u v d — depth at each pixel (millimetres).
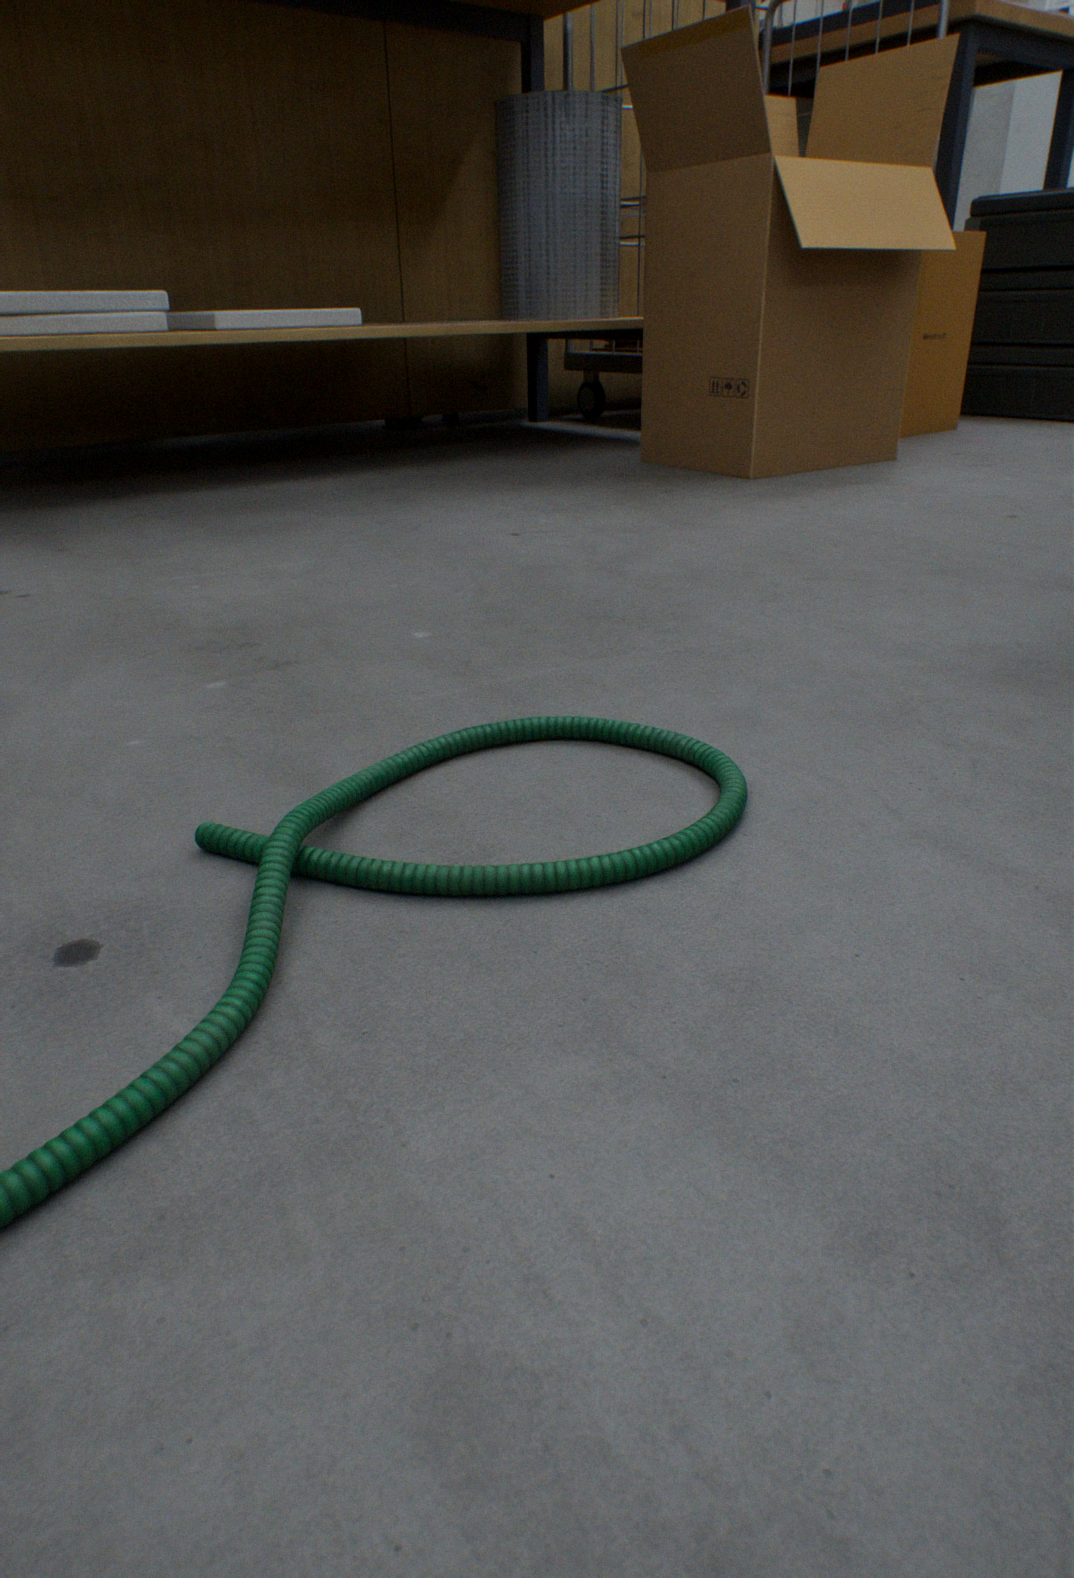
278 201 2209
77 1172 355
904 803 616
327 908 520
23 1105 394
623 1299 312
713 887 531
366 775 628
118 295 1559
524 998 449
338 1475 266
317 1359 296
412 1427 277
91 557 1286
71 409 2103
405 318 2464
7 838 596
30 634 979
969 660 857
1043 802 614
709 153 1649
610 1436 274
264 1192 353
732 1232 334
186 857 571
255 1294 316
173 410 2220
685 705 773
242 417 2312
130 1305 313
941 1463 266
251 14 2064
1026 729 718
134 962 480
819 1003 442
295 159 2201
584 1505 259
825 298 1711
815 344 1733
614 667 858
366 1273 322
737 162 1613
